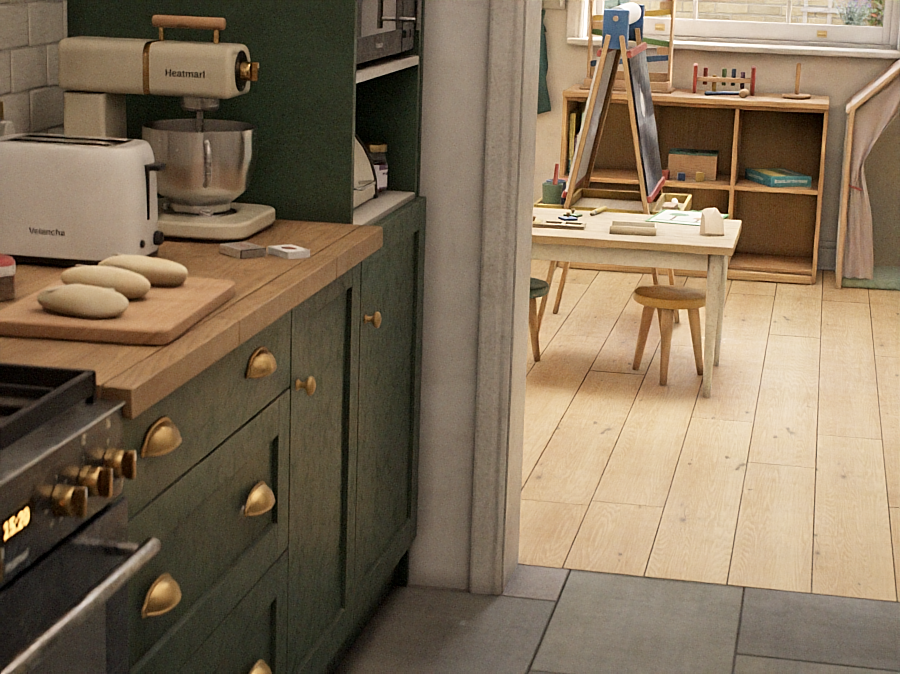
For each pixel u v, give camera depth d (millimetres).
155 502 2393
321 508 3277
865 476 5073
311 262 2994
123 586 2202
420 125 3899
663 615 3997
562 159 7931
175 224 3138
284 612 3050
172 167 3147
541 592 4110
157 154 3155
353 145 3359
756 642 3863
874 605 4100
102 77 3176
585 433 5410
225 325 2514
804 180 7837
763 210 8152
